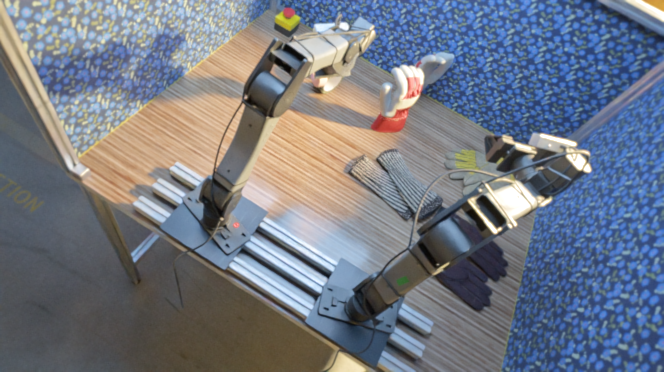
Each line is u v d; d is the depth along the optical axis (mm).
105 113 995
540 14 1101
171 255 1831
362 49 965
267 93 716
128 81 1007
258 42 1390
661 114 964
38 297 1610
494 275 1108
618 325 724
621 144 1051
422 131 1360
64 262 1703
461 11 1196
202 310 1739
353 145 1248
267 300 927
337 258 1029
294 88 733
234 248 926
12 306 1571
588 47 1101
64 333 1567
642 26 1009
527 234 1233
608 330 739
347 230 1080
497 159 905
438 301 1036
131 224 1861
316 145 1210
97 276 1706
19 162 1883
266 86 717
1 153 1884
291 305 905
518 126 1373
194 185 1008
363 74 1440
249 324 1757
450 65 1335
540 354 876
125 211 967
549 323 908
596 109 1207
